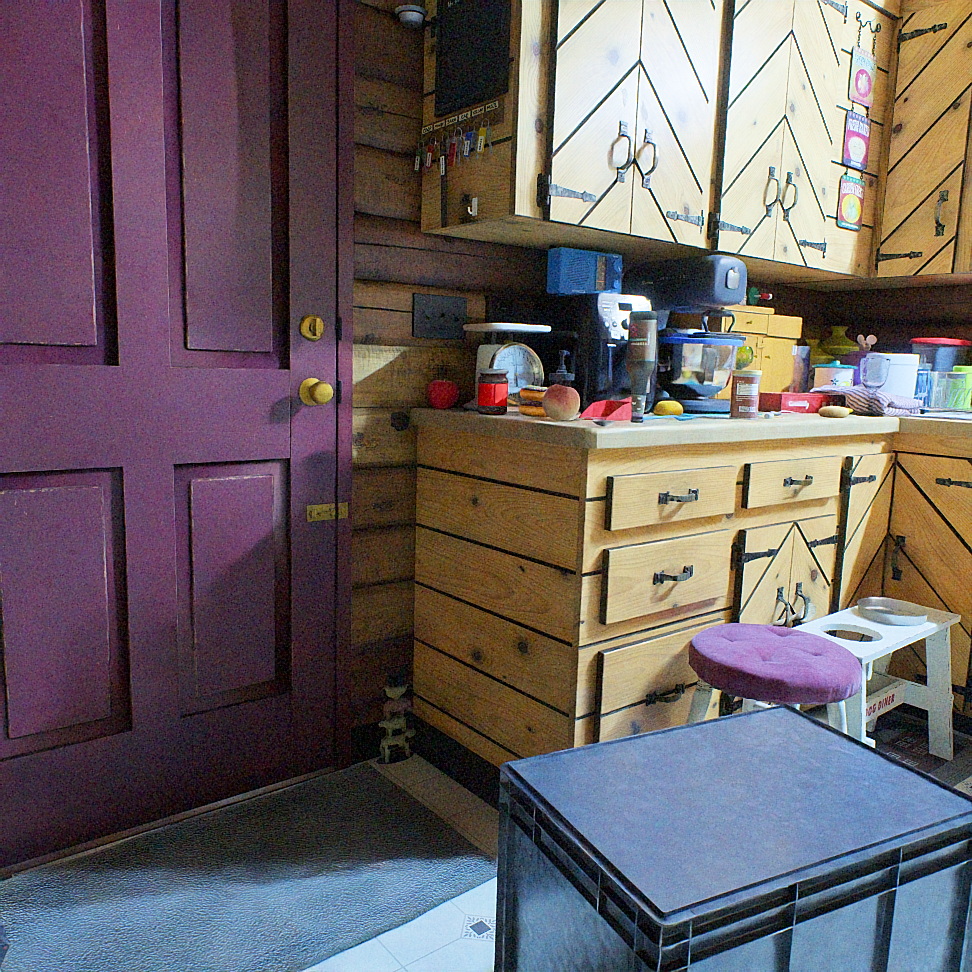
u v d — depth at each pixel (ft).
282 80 5.720
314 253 5.992
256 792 6.351
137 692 5.631
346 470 6.398
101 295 5.192
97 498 5.322
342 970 4.550
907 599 7.744
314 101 5.834
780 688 5.189
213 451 5.729
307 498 6.229
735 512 6.365
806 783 3.991
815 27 7.386
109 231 5.170
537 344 6.926
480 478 6.187
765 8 6.912
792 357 8.832
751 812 3.713
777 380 8.715
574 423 5.514
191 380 5.567
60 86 4.876
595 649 5.564
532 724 5.893
